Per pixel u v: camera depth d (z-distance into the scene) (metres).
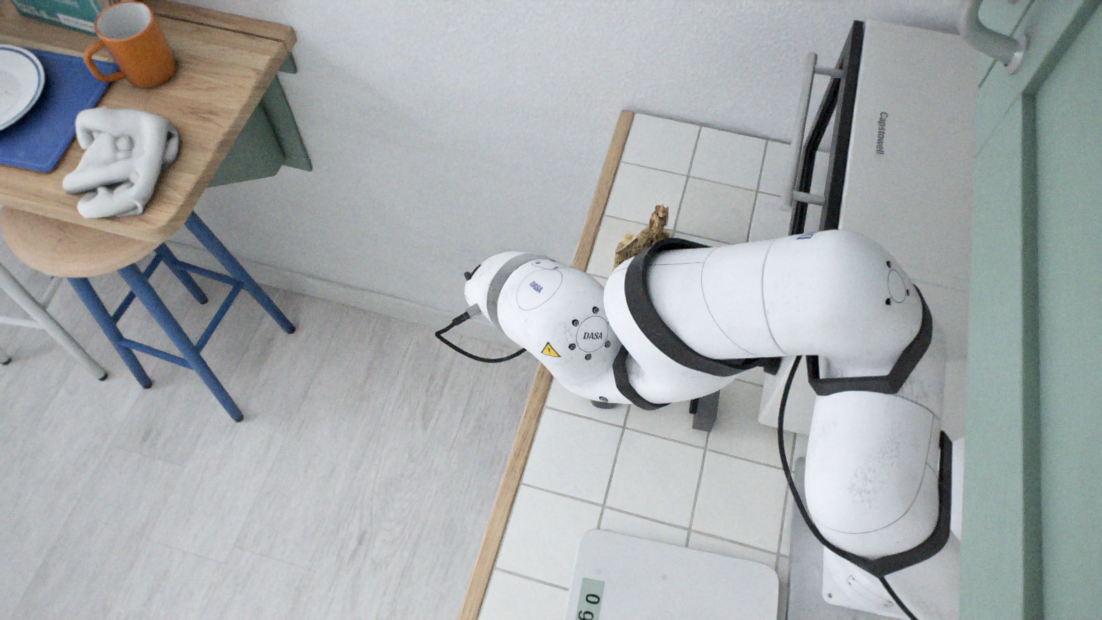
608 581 0.877
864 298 0.487
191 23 1.298
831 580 0.877
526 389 1.991
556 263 0.671
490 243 1.684
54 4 1.246
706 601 0.867
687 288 0.549
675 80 1.175
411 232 1.733
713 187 1.165
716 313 0.535
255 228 1.910
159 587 1.757
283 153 1.590
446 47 1.245
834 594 0.870
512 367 2.020
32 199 1.128
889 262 0.499
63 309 2.096
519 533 0.920
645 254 0.569
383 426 1.942
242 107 1.214
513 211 1.564
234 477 1.878
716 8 1.054
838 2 0.999
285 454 1.906
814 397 0.875
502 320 0.676
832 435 0.523
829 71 0.951
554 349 0.627
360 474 1.883
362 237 1.808
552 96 1.272
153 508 1.842
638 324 0.569
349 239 1.832
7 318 1.821
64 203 1.125
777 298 0.507
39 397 1.974
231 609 1.735
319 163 1.607
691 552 0.893
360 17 1.241
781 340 0.519
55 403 1.967
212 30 1.289
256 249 2.001
